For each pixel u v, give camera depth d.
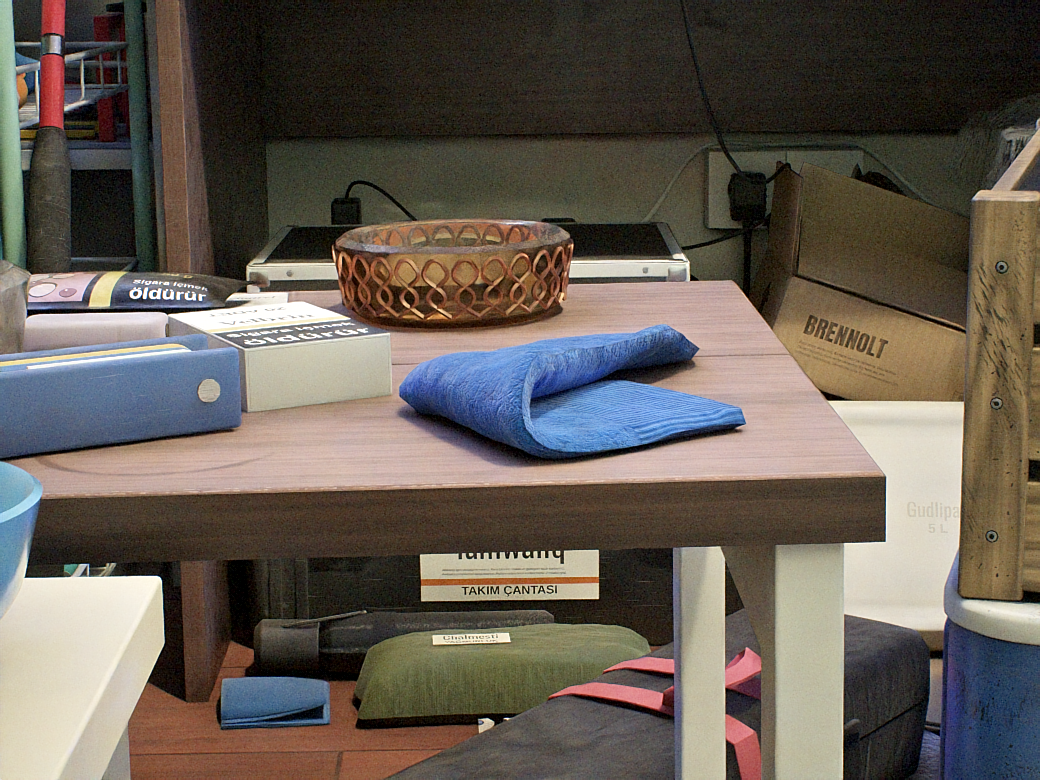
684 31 2.114
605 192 2.198
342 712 1.636
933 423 1.748
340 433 0.707
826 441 0.679
